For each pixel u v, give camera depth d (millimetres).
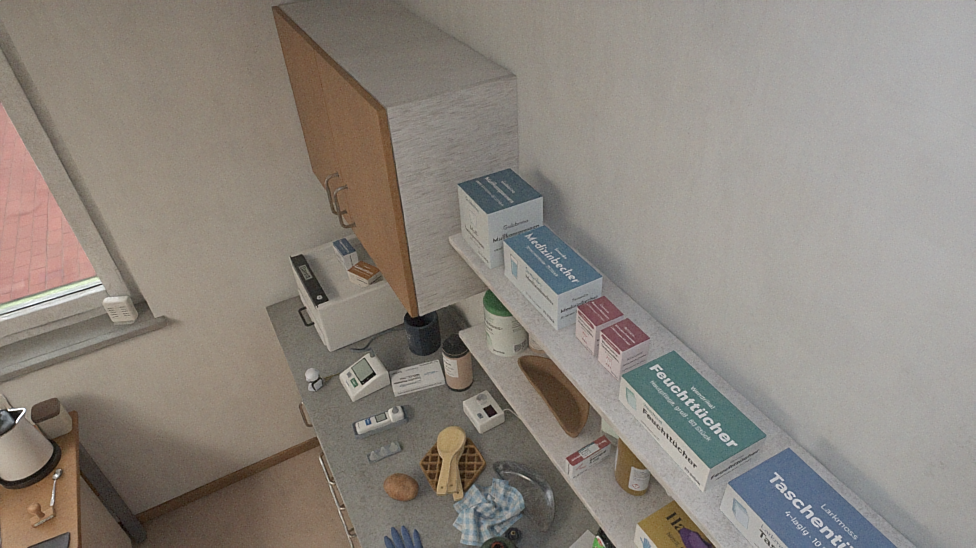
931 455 761
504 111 1380
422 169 1354
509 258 1254
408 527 1668
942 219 656
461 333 1604
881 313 757
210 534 2636
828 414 886
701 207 975
